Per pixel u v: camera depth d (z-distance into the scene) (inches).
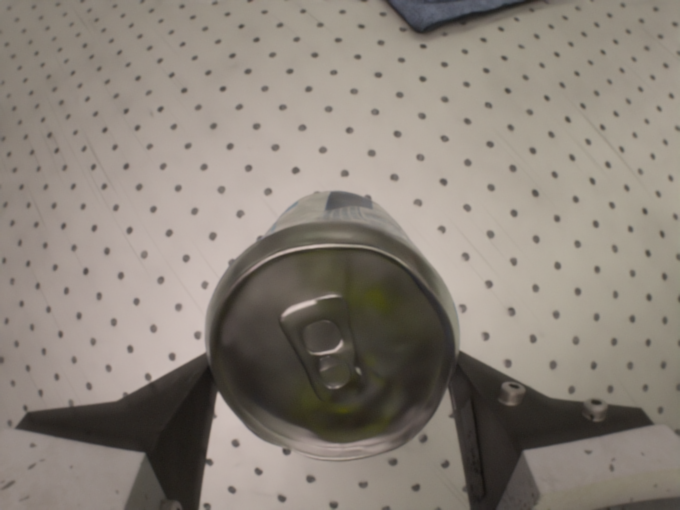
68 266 11.89
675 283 10.68
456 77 12.35
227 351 4.31
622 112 11.88
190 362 4.64
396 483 10.21
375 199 11.70
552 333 10.71
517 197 11.49
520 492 2.69
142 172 12.32
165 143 12.46
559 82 12.18
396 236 4.21
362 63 12.61
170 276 11.62
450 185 11.67
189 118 12.58
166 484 3.05
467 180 11.67
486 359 10.70
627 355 10.40
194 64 13.01
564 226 11.25
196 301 11.44
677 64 12.17
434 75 12.39
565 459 2.62
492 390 3.86
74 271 11.84
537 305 10.88
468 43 12.60
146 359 11.20
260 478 10.42
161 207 12.04
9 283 11.94
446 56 12.53
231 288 3.96
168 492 3.06
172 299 11.49
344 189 11.81
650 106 11.88
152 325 11.45
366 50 12.70
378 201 11.69
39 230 12.22
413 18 12.36
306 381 4.34
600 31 12.58
